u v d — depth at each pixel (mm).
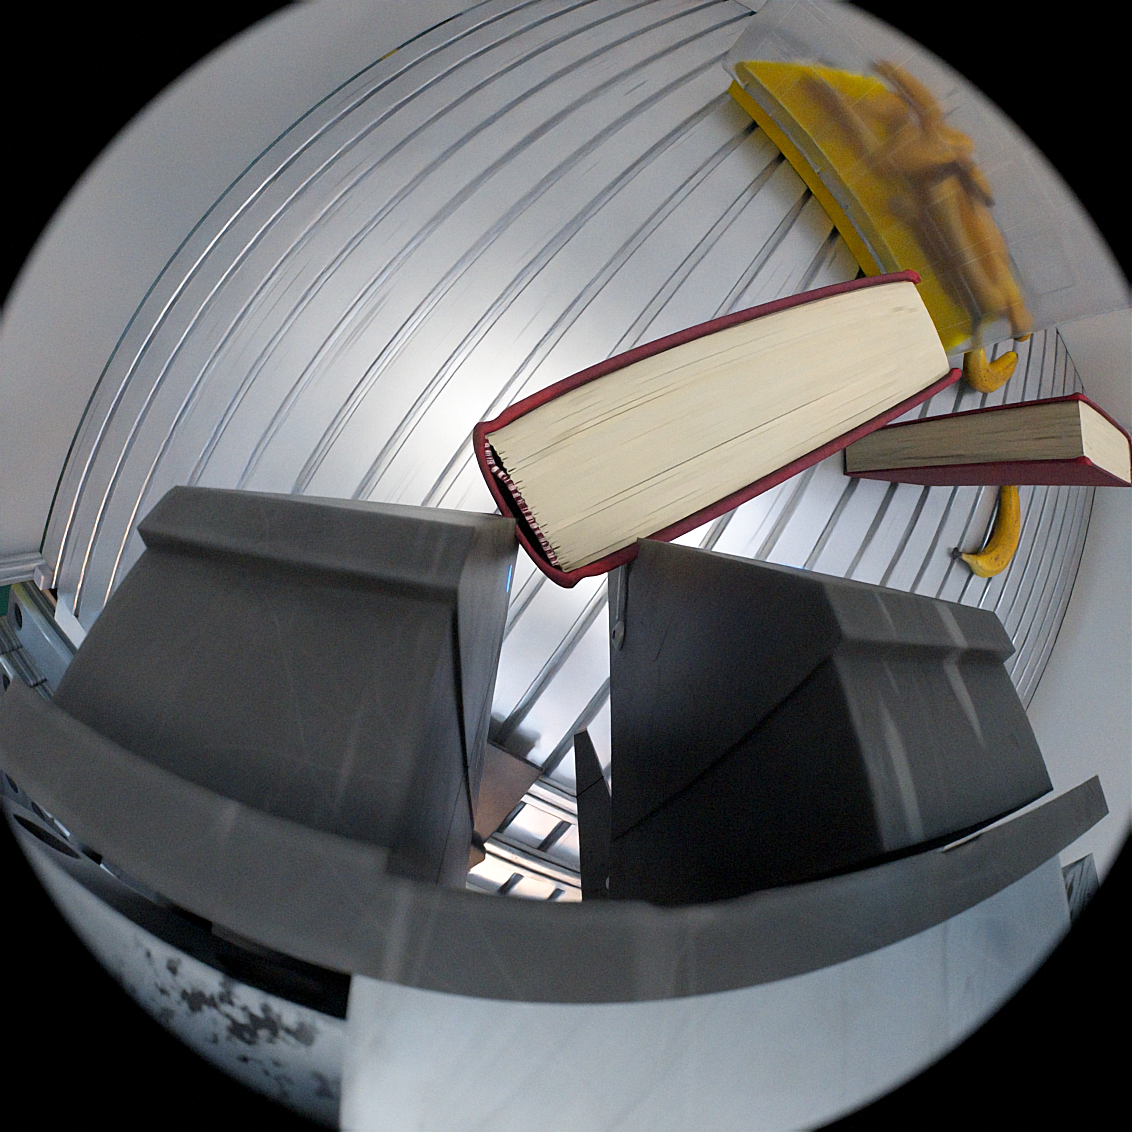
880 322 97
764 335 93
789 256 314
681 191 307
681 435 92
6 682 565
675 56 273
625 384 90
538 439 88
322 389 277
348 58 206
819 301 94
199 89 122
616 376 89
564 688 323
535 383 298
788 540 338
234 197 238
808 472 345
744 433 96
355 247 268
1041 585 416
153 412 253
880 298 97
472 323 287
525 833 333
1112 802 222
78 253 137
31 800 581
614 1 251
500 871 334
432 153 263
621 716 82
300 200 251
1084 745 312
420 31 229
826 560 345
